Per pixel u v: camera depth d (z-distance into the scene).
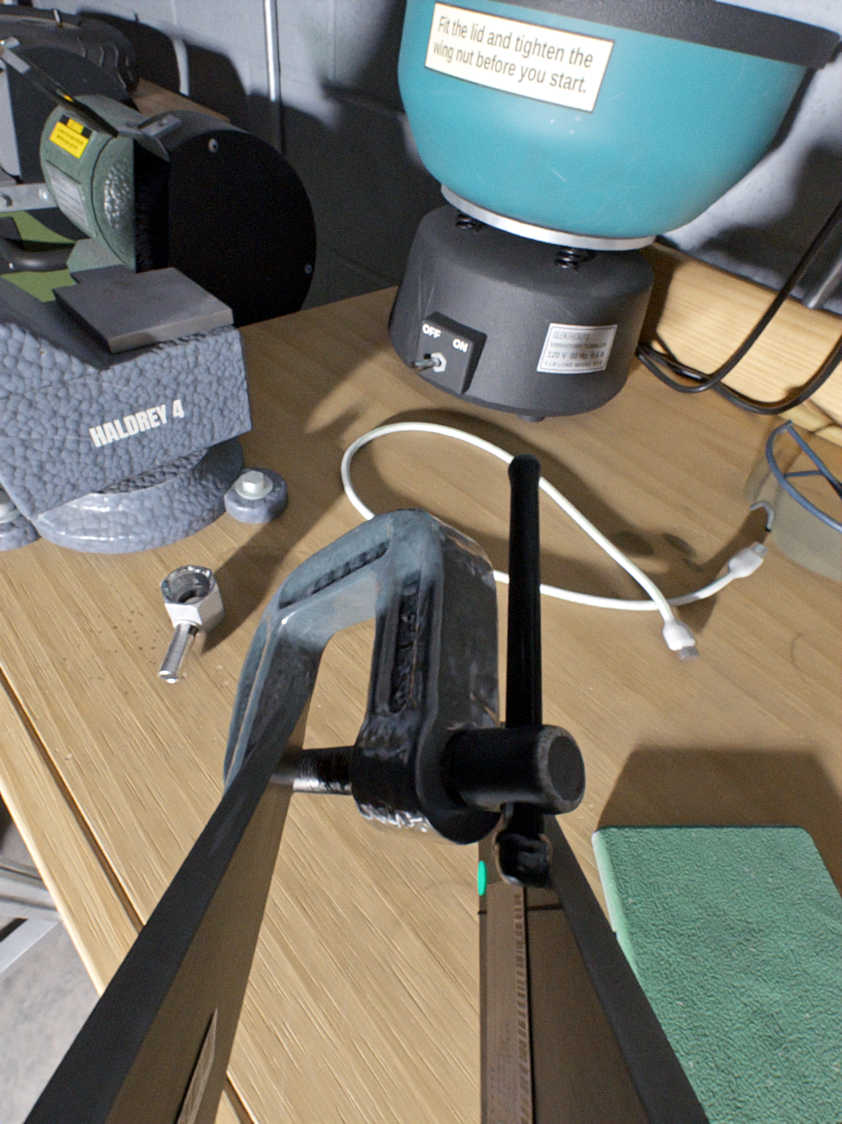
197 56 0.820
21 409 0.206
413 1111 0.151
